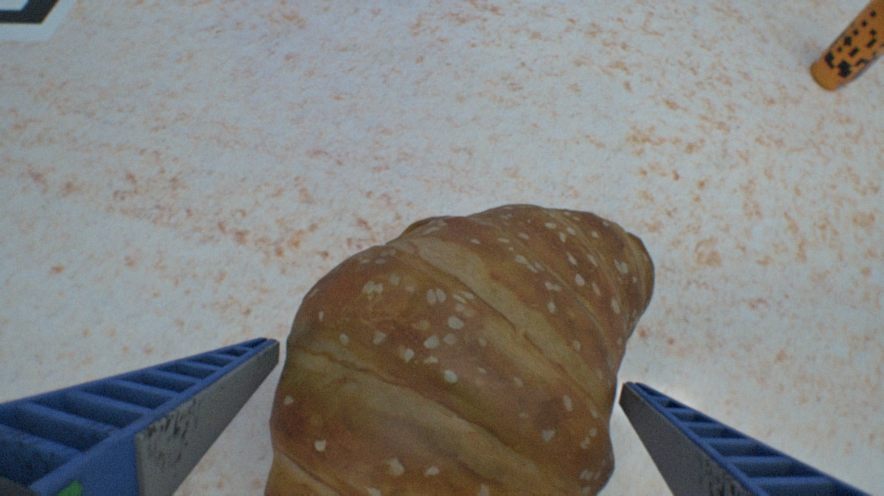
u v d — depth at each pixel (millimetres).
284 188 165
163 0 200
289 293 150
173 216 157
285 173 167
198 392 78
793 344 157
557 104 192
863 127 211
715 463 71
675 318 158
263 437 131
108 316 141
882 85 230
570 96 194
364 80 188
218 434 85
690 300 161
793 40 233
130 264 148
